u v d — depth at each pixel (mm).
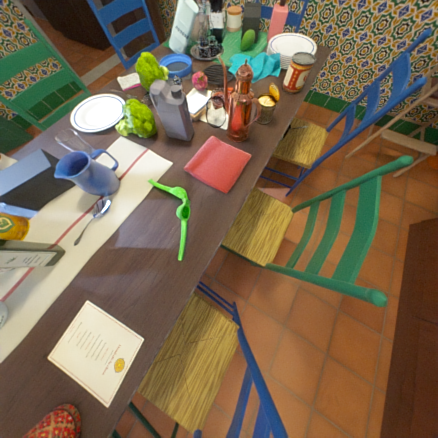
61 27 2247
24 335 388
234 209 505
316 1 1178
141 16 1695
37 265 405
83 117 673
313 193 1341
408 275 1050
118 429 832
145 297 415
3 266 341
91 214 508
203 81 656
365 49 1248
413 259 1071
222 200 518
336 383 883
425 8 988
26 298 419
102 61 2193
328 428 818
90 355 370
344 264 354
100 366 362
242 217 805
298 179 1081
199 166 543
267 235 767
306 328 982
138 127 534
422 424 691
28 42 1456
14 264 358
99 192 481
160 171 567
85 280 434
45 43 716
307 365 915
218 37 865
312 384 884
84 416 332
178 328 631
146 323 393
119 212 509
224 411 850
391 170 376
